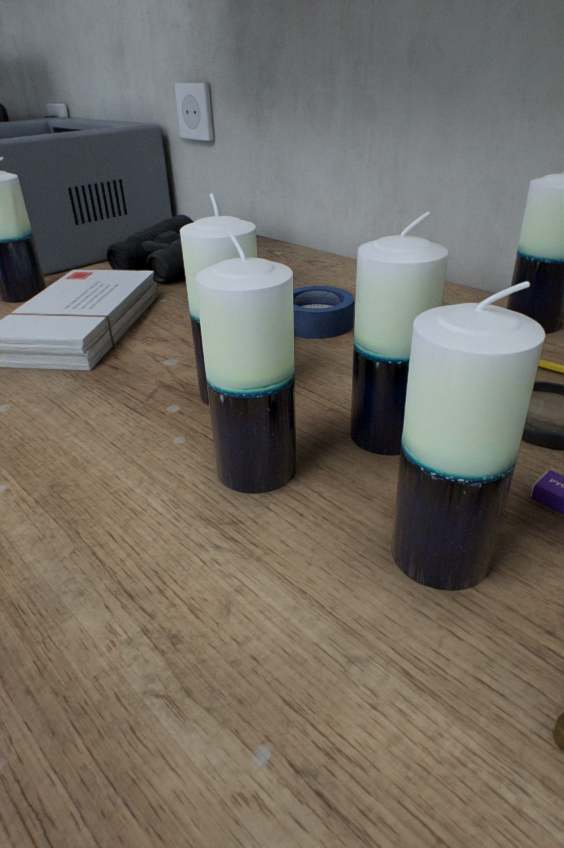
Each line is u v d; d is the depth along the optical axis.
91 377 0.543
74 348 0.541
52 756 0.244
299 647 0.286
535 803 0.223
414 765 0.237
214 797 0.229
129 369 0.555
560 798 0.225
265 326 0.327
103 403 0.500
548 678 0.268
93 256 1.030
